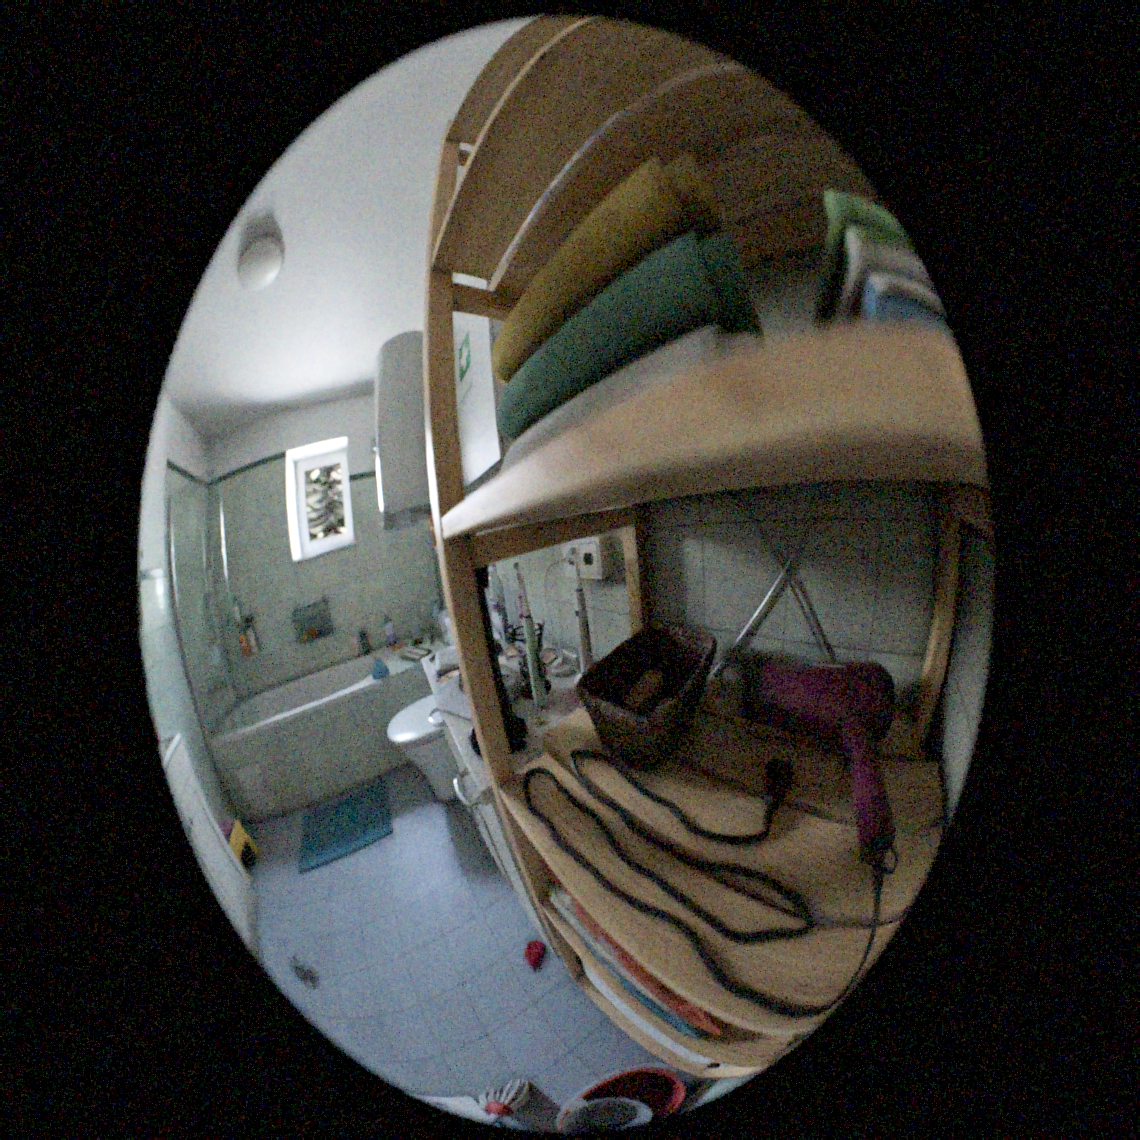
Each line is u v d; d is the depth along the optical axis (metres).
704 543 0.403
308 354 0.953
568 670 0.640
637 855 0.189
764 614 0.333
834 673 0.192
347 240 0.519
